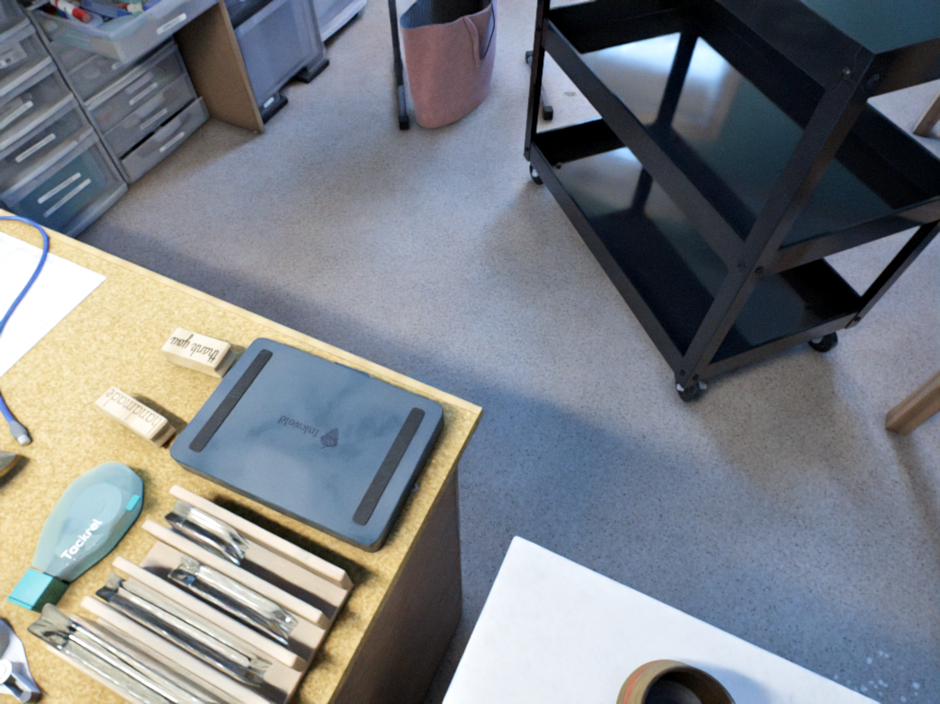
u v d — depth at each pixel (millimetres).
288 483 468
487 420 1379
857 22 864
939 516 1257
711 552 1213
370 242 1693
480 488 1287
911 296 1592
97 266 624
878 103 2075
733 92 1354
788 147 1245
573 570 454
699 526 1243
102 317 587
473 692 409
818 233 1105
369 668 539
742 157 1226
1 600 440
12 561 456
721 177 1191
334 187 1821
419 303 1570
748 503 1271
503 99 2078
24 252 633
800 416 1389
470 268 1640
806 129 814
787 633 1130
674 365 1326
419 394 540
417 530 471
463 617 1143
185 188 1815
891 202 1153
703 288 1477
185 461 478
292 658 384
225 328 580
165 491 488
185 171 1859
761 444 1348
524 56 2230
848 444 1349
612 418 1383
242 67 1778
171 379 547
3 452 487
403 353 1482
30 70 1433
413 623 670
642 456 1331
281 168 1869
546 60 2216
